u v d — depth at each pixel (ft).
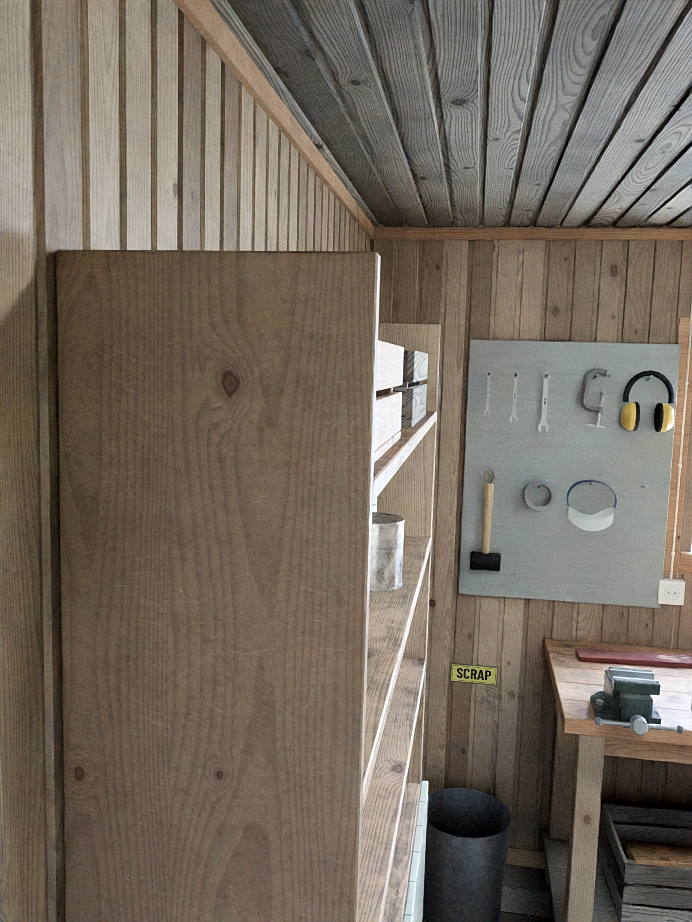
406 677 5.932
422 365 4.989
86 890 2.603
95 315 2.373
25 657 2.344
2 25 2.088
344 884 2.452
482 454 9.090
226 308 2.306
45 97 2.307
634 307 8.713
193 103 3.462
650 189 6.833
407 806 6.104
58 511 2.492
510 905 8.928
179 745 2.489
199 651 2.442
